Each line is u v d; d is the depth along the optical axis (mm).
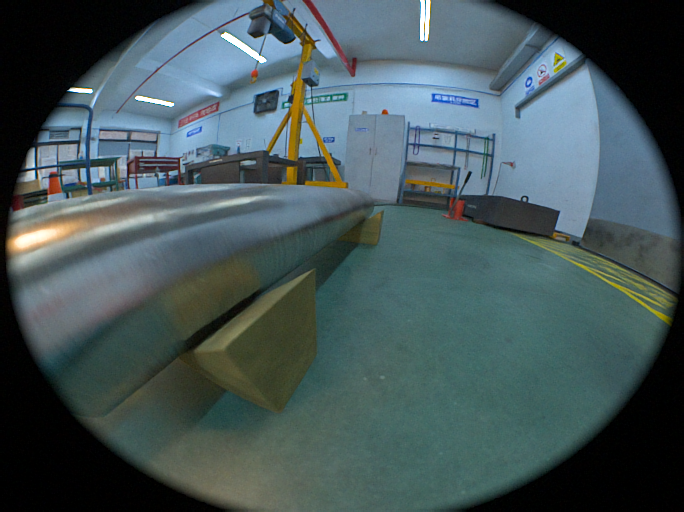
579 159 822
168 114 3372
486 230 1044
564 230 1145
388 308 248
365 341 185
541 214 980
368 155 2700
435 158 2786
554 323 181
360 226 533
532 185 1645
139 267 51
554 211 929
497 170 2516
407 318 226
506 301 257
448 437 70
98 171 2440
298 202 189
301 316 111
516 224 1081
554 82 633
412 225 935
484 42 943
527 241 838
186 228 77
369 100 2592
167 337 59
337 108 2803
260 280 131
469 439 64
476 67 1651
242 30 992
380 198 2946
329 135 3092
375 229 524
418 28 1035
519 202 1014
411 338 189
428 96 2277
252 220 122
